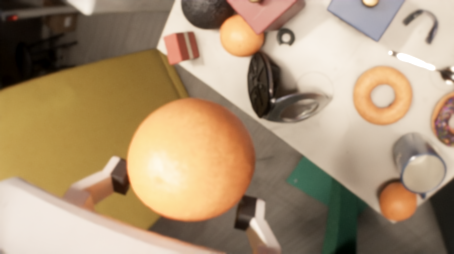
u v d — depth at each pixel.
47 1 1.528
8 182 0.098
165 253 0.100
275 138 1.438
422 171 0.373
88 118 0.947
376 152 0.434
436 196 0.848
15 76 1.856
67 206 0.103
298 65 0.434
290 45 0.420
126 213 0.971
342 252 0.790
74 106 0.904
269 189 1.598
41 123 0.769
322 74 0.423
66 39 1.868
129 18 1.517
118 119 1.075
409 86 0.344
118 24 1.573
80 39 1.790
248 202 0.146
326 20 0.384
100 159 0.946
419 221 1.252
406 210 0.372
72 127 0.875
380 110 0.381
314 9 0.385
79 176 0.847
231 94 0.510
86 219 0.101
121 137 1.064
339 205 1.012
